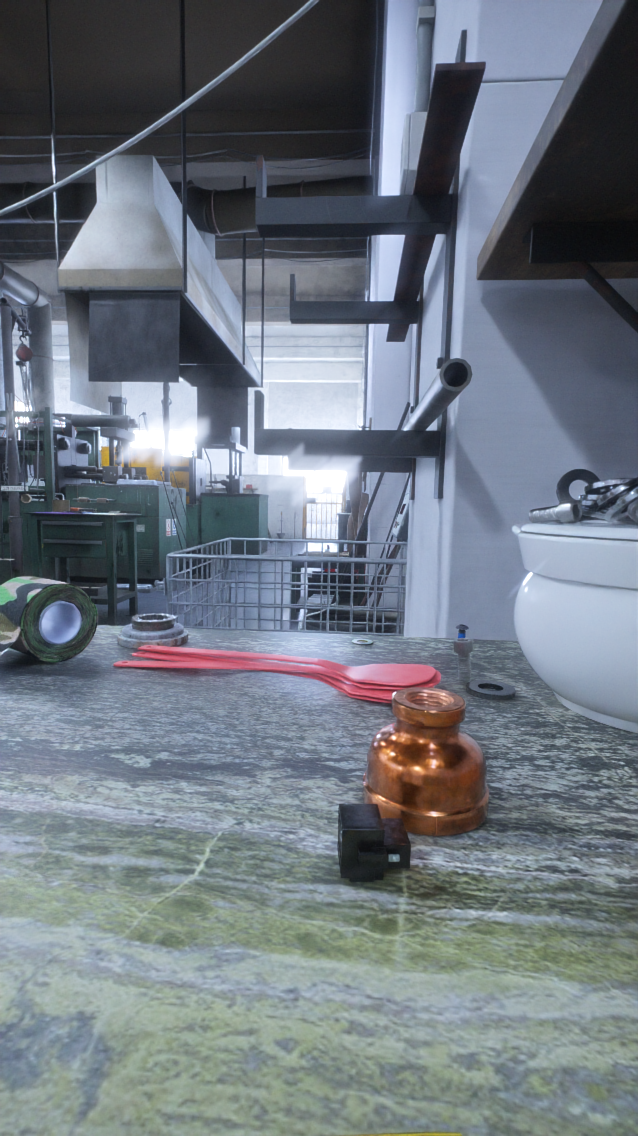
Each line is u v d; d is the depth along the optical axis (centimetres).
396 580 424.4
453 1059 11.4
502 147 58.3
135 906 15.4
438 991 12.9
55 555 409.8
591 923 15.1
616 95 32.0
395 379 407.7
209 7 630.2
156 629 42.5
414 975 13.3
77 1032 11.8
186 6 629.8
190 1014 12.2
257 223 67.0
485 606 63.8
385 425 411.9
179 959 13.6
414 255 81.2
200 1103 10.5
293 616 442.6
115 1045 11.5
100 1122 10.1
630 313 46.3
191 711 29.6
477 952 14.1
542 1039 11.8
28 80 746.5
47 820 19.4
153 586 588.9
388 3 380.6
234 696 32.0
